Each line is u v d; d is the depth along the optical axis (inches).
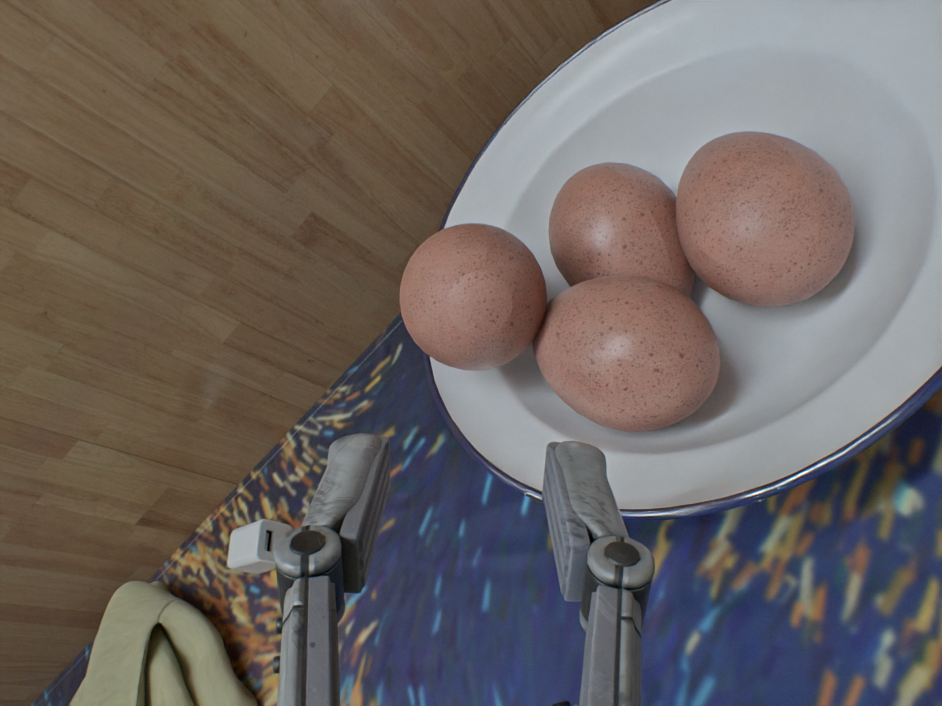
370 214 14.83
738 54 10.71
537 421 10.34
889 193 9.13
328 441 16.82
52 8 10.30
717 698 9.08
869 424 6.92
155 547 18.97
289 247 14.56
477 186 12.91
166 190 12.74
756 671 8.91
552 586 11.30
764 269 8.84
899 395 6.91
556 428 10.20
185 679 15.39
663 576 10.18
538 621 11.21
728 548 9.74
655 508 7.87
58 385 14.48
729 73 11.00
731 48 10.75
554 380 9.72
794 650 8.73
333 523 4.86
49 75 10.83
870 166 9.51
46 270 12.81
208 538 18.57
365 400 16.52
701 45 11.09
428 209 15.35
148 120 11.84
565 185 11.22
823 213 8.56
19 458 15.27
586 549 4.77
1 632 18.70
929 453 8.63
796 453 7.45
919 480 8.58
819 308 9.81
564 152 12.59
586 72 12.28
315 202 14.12
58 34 10.53
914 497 8.55
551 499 5.62
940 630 7.87
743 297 9.45
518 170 12.78
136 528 18.19
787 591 9.04
